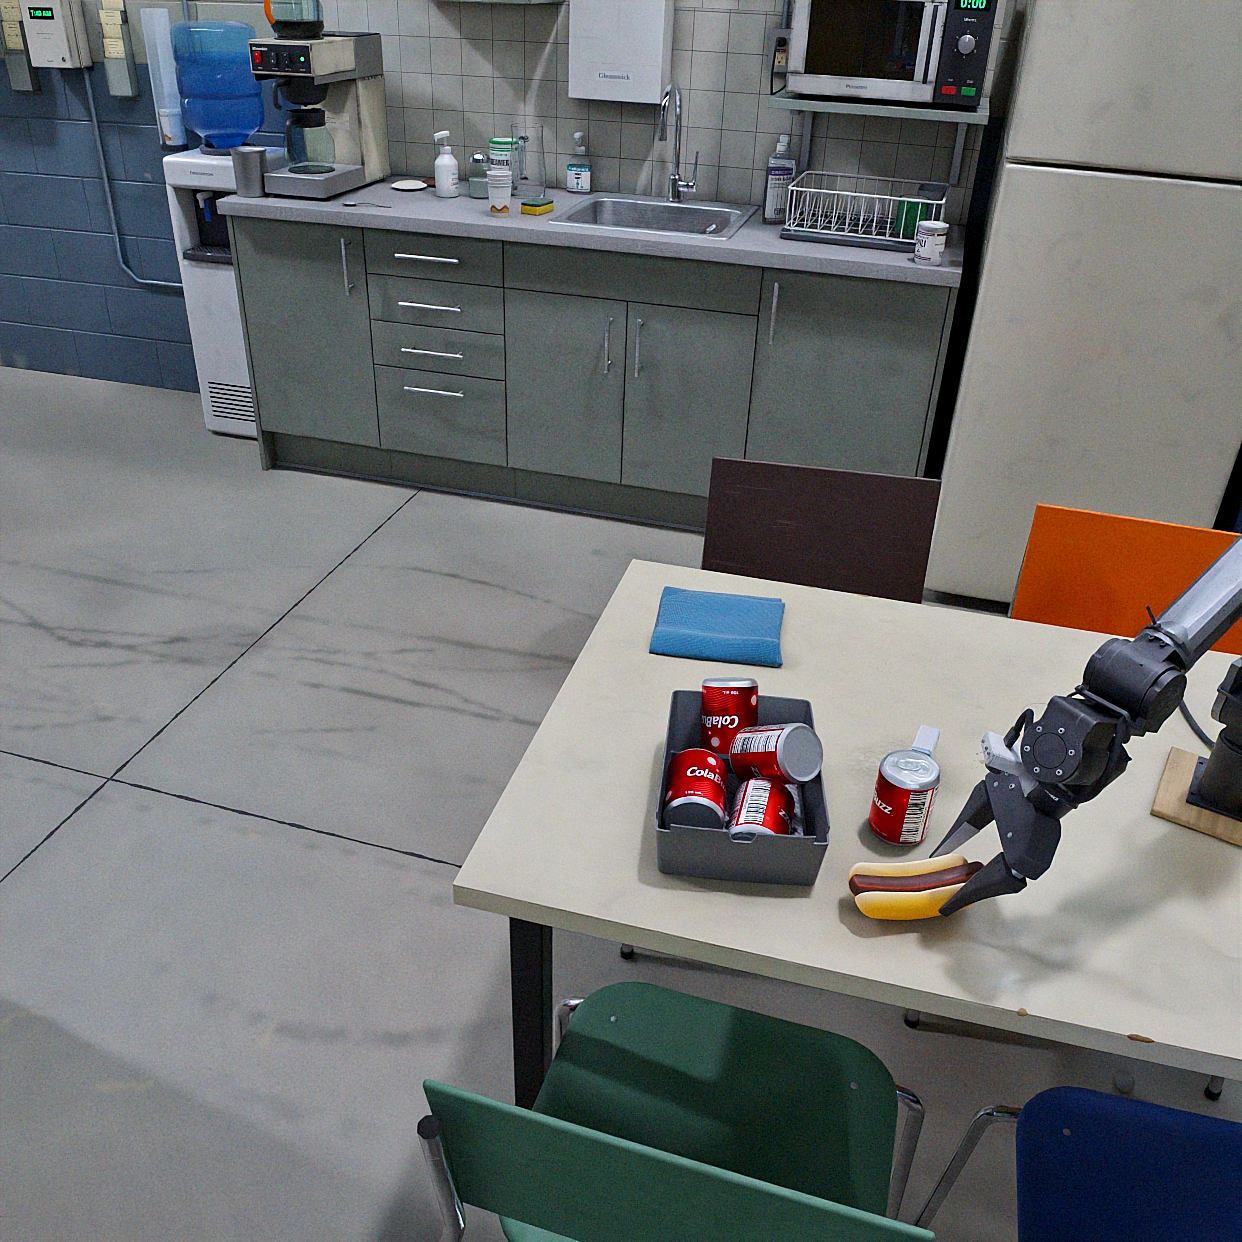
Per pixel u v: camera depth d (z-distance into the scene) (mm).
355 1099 1750
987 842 1231
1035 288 2656
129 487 3663
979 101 2744
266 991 1925
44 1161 1636
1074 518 1855
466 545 3378
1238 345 2586
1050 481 2883
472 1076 1794
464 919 2086
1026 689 1493
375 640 2906
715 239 3018
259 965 1974
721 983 1974
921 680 1504
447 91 3540
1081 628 1912
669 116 3386
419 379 3453
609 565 3296
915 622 1635
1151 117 2406
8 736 2510
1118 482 2832
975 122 2767
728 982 1976
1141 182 2476
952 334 3479
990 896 1063
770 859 1143
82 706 2618
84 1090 1743
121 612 2987
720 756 1275
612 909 1129
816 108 2858
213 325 3819
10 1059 1785
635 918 1120
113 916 2060
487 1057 1826
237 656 2822
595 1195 924
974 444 2892
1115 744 953
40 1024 1846
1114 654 992
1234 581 1003
